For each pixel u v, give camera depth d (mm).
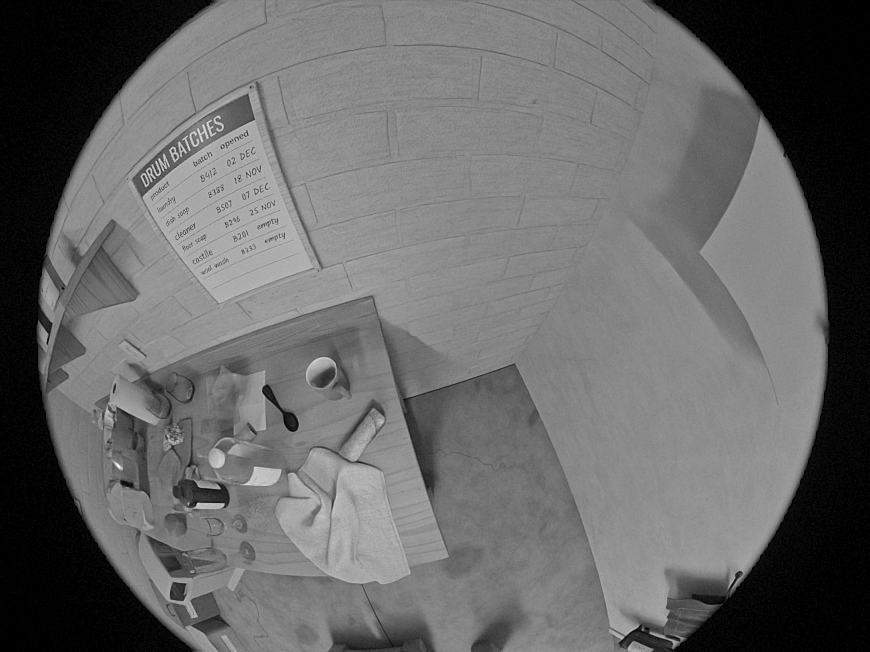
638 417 612
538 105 287
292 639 415
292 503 388
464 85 247
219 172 219
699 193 245
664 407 497
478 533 997
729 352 263
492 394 1439
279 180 282
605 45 131
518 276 745
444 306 752
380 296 623
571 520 981
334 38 130
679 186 293
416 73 217
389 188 385
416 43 170
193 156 168
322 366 527
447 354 1075
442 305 745
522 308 931
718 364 300
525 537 961
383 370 589
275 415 515
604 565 694
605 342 740
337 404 539
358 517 386
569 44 156
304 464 454
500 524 1018
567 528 956
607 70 189
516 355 1412
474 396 1434
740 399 220
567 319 933
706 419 331
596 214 577
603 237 621
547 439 1270
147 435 401
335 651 399
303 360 601
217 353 527
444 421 1354
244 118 174
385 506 414
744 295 159
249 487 405
